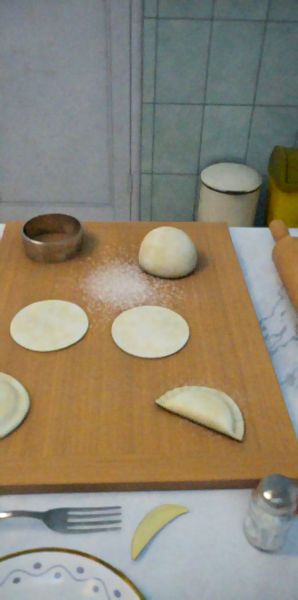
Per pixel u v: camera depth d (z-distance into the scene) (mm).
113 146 2127
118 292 703
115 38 1868
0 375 566
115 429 519
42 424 521
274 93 1975
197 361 600
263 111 2018
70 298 689
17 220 2342
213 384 571
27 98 2009
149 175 2183
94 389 561
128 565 429
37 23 1843
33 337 621
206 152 2122
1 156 2159
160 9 1788
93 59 1923
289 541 449
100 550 439
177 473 480
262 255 821
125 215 2334
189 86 1953
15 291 698
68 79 1967
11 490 472
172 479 475
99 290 705
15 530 451
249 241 854
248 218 2052
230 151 2121
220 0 1773
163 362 597
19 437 508
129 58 1912
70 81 1972
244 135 2079
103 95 2007
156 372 584
